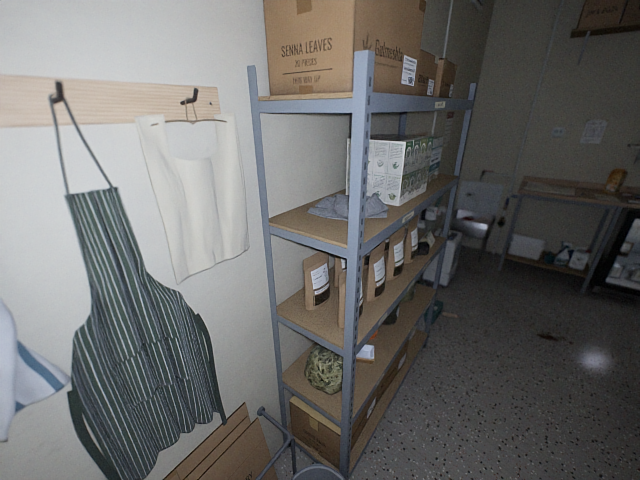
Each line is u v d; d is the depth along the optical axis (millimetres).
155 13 634
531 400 1820
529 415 1732
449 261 2809
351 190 771
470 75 2838
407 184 1188
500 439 1608
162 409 836
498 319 2518
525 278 3117
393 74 844
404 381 1955
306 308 1205
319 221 1027
